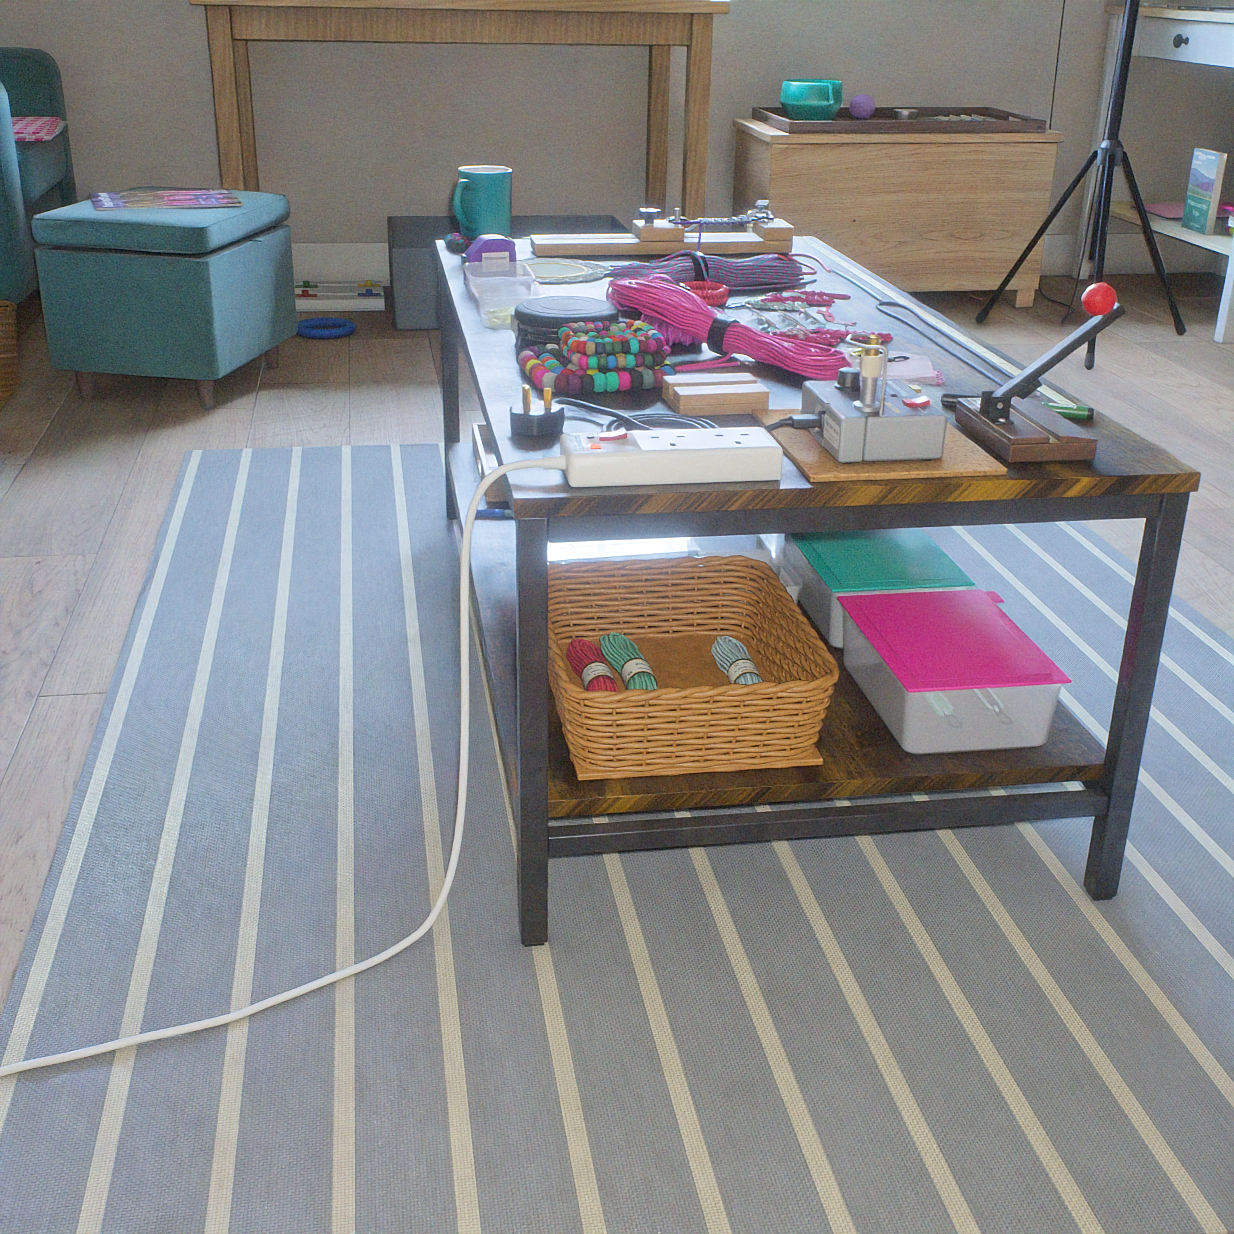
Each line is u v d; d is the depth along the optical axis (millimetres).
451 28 3411
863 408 1285
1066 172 4366
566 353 1549
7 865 1519
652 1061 1259
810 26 4088
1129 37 3407
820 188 3832
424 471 2680
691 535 1258
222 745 1745
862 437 1276
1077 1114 1212
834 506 1262
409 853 1542
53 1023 1292
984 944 1417
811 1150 1169
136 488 2579
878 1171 1150
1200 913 1471
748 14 4050
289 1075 1236
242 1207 1107
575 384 1493
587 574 1659
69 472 2651
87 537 2361
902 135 3799
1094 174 4305
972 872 1528
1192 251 4510
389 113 4005
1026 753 1479
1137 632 1370
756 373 1593
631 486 1246
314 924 1427
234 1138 1171
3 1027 1287
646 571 1669
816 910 1462
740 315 1850
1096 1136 1190
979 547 2379
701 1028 1298
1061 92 4270
